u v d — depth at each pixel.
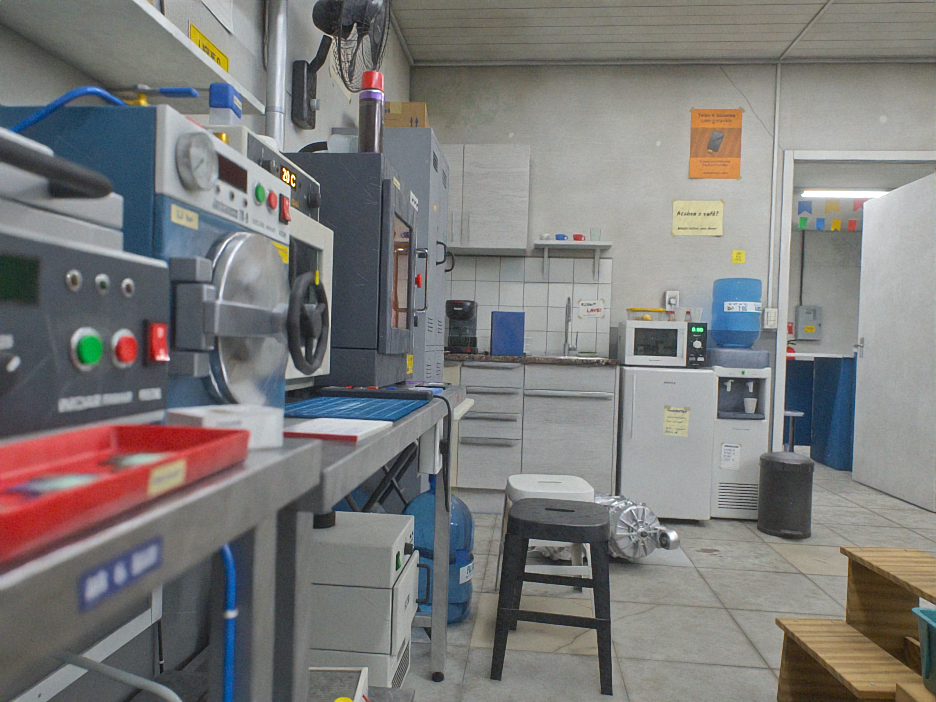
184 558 0.349
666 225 4.007
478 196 3.805
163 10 1.406
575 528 1.807
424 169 2.567
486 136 4.098
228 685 0.515
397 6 3.445
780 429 3.952
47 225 0.466
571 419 3.539
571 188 4.055
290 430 0.786
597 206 4.043
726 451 3.643
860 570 1.756
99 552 0.279
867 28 3.520
